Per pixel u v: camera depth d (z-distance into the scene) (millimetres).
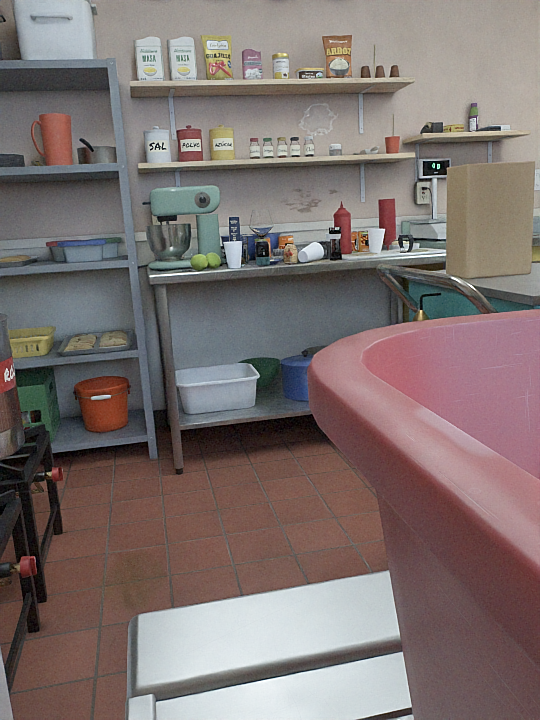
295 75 3161
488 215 1561
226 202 3222
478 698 118
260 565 1998
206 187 2717
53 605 1849
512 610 69
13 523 1564
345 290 3458
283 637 279
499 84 3394
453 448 98
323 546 2090
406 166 3382
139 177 3108
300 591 312
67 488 2674
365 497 2430
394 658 267
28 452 1983
